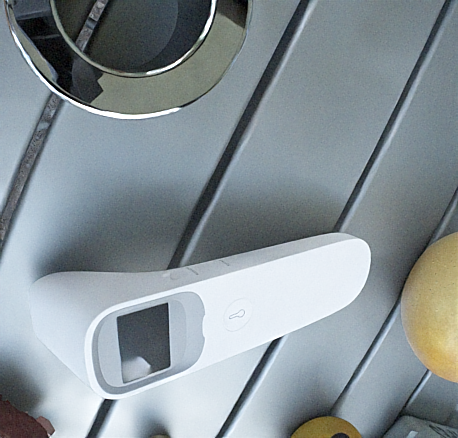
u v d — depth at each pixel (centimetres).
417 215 23.6
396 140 21.3
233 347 16.9
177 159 17.4
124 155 16.6
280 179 19.5
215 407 22.5
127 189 17.1
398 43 19.6
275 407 24.3
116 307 13.4
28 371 17.9
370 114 20.2
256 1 16.5
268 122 18.4
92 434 21.0
